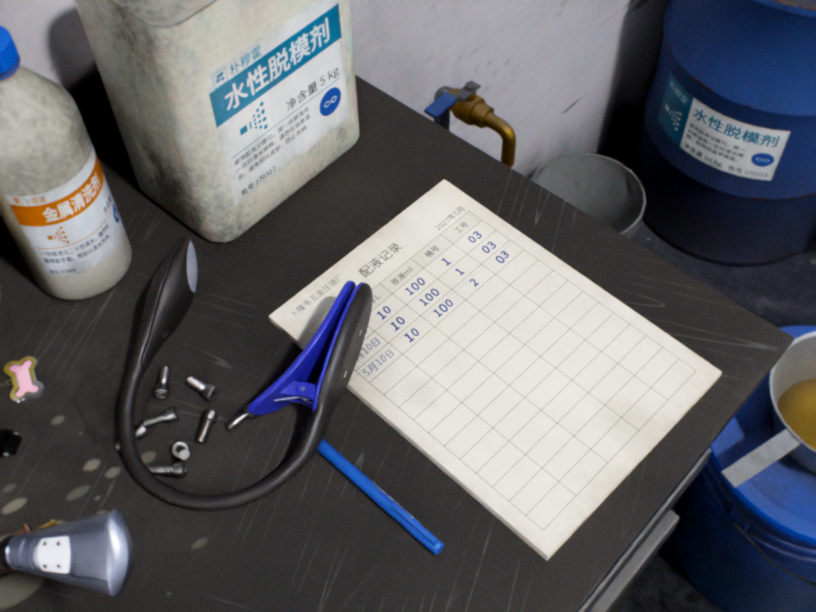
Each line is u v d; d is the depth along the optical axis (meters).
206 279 0.860
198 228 0.874
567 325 0.814
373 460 0.756
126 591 0.702
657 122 1.795
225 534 0.725
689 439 0.761
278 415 0.781
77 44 0.879
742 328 0.818
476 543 0.716
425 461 0.755
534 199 0.905
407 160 0.936
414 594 0.696
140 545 0.721
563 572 0.703
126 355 0.817
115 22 0.722
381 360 0.799
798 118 1.578
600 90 1.853
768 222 1.787
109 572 0.478
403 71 1.304
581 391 0.778
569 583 0.698
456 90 1.269
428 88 1.376
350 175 0.927
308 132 0.875
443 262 0.855
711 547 1.408
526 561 0.708
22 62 0.845
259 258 0.872
